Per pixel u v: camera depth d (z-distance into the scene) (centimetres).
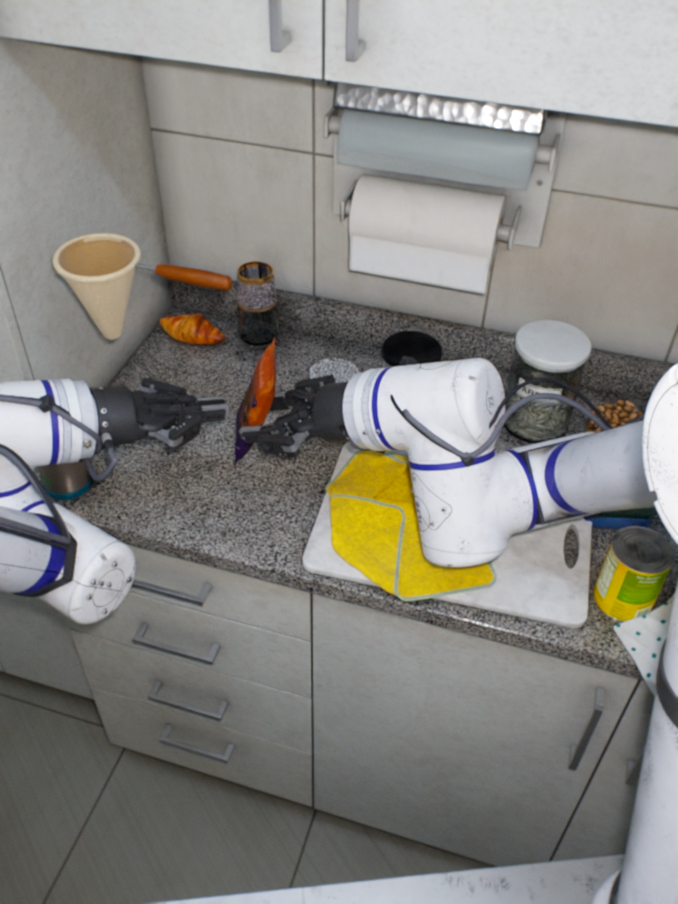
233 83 128.4
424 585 111.1
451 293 141.5
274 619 126.0
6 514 83.8
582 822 138.9
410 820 157.8
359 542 115.4
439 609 110.0
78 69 115.1
